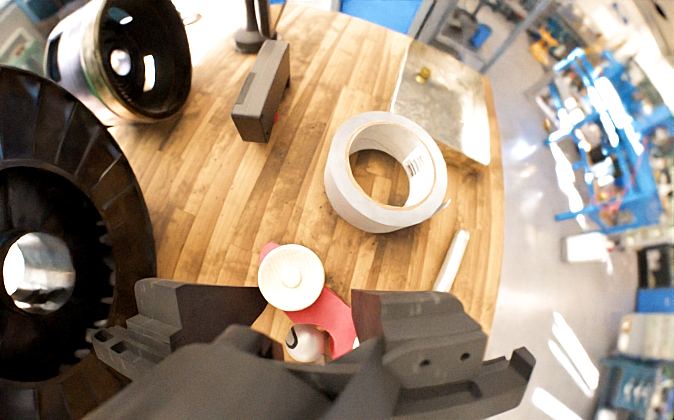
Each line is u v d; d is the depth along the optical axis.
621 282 1.473
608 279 1.394
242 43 0.219
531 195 1.386
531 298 1.122
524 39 2.893
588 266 1.346
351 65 0.250
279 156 0.197
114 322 0.087
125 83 0.145
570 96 1.341
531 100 1.896
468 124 0.253
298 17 0.274
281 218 0.181
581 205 1.564
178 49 0.178
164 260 0.153
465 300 0.185
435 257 0.193
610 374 0.820
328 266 0.176
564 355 1.022
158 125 0.187
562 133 1.406
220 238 0.168
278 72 0.160
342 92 0.233
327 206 0.191
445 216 0.207
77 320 0.071
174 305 0.061
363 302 0.084
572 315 1.146
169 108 0.175
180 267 0.155
